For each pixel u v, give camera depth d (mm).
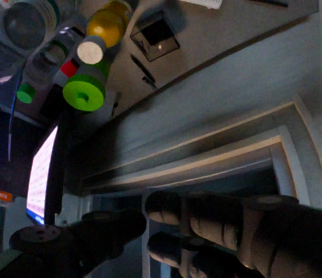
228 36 316
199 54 374
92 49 152
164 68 419
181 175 389
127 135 590
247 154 296
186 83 476
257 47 337
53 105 507
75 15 251
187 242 76
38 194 310
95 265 50
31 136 599
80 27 261
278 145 256
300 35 248
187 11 268
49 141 355
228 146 294
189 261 66
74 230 54
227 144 304
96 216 77
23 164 532
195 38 331
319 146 170
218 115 357
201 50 362
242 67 353
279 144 255
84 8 241
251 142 264
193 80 460
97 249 54
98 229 65
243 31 297
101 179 583
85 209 618
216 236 52
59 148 300
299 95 217
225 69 390
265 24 266
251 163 284
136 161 477
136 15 276
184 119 426
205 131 340
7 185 441
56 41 234
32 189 404
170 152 400
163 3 252
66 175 969
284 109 241
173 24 299
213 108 374
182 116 435
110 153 629
